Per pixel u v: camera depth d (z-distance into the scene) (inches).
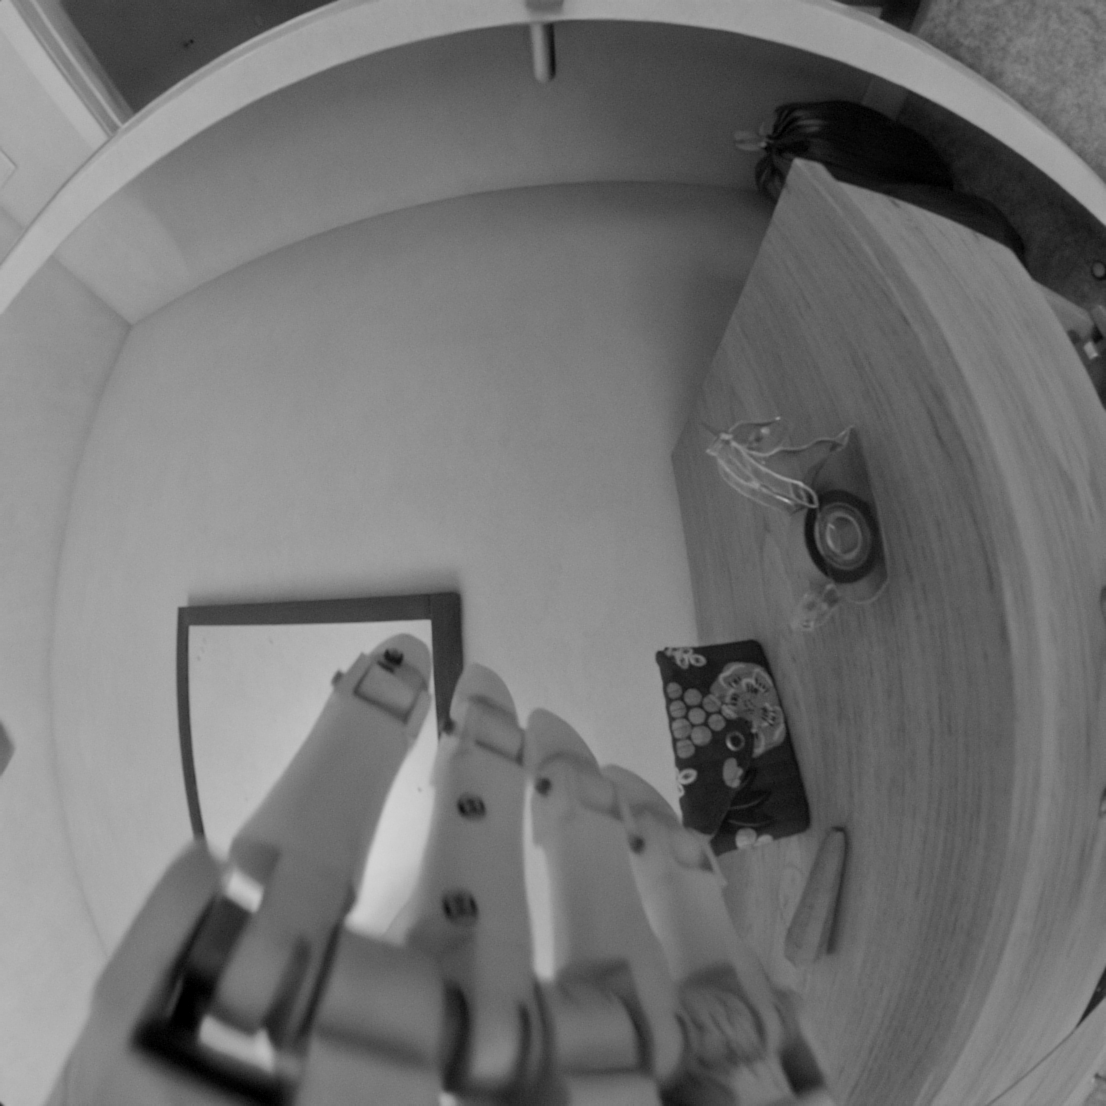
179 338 33.30
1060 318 7.23
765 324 10.36
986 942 2.46
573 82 22.52
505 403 27.34
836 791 8.19
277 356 30.35
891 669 6.65
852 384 7.17
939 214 13.48
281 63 4.07
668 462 25.72
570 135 28.33
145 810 21.26
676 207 32.33
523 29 16.99
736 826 9.49
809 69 17.39
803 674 10.40
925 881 4.42
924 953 3.63
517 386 27.62
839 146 17.50
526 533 25.12
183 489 27.89
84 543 27.86
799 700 10.58
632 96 23.85
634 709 22.42
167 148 4.73
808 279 7.69
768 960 9.76
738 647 13.35
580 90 23.37
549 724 3.50
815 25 3.49
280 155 23.99
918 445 5.58
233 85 4.06
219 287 34.80
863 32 3.14
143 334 35.01
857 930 5.87
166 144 4.60
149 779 21.98
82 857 19.33
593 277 29.95
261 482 27.28
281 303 32.27
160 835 20.74
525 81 22.22
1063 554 4.05
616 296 29.30
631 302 29.08
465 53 18.73
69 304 24.22
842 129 16.66
